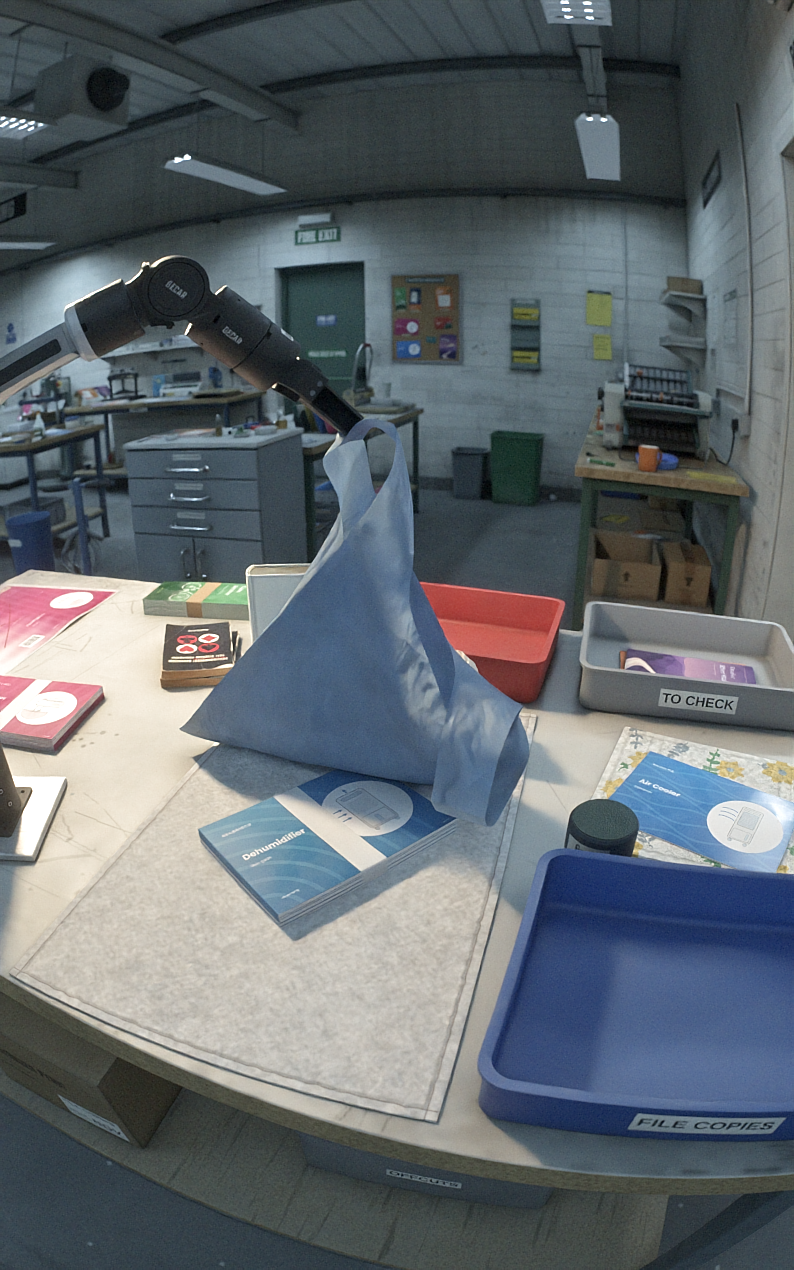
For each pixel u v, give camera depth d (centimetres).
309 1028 46.1
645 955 50.8
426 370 570.6
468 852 65.3
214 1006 47.6
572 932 54.3
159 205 579.9
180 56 337.9
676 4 248.5
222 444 290.9
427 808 69.1
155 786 75.6
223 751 82.2
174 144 548.0
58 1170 89.2
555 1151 34.9
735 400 289.0
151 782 76.3
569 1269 60.6
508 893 60.0
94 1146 80.6
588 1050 42.5
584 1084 39.7
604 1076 40.0
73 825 68.2
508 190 470.4
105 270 625.9
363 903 59.1
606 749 81.3
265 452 295.4
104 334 51.7
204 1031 45.2
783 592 212.4
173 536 317.8
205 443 293.4
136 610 125.5
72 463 642.3
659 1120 32.9
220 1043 44.2
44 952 50.9
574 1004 46.9
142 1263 72.9
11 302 677.6
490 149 473.5
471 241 513.2
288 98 489.3
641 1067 40.2
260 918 57.2
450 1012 47.4
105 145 551.5
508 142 465.5
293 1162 82.8
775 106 147.3
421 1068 42.5
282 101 466.0
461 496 575.0
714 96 244.0
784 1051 38.3
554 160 460.7
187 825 69.1
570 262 494.3
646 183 443.7
